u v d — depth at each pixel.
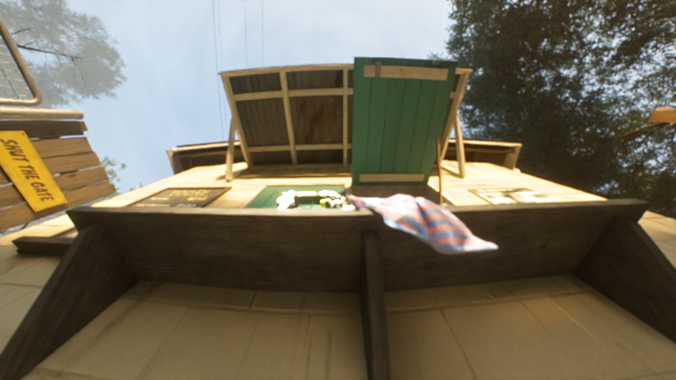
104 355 0.352
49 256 0.654
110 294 0.471
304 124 1.923
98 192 1.262
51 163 1.000
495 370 0.331
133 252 0.510
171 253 0.506
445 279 0.535
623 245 0.422
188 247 0.493
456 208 0.455
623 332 0.363
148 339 0.394
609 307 0.423
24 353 0.305
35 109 0.914
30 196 0.902
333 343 0.412
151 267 0.534
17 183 0.854
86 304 0.414
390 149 1.357
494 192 1.263
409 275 0.524
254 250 0.490
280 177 1.770
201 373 0.340
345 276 0.523
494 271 0.526
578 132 6.000
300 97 1.750
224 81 1.531
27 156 0.891
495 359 0.350
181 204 1.163
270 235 0.468
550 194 1.237
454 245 0.319
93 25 8.245
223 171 2.060
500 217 0.446
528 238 0.476
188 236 0.477
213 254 0.501
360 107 1.194
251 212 0.458
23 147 0.875
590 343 0.352
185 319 0.454
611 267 0.444
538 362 0.334
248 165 2.079
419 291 0.548
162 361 0.354
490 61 3.623
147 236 0.482
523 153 3.943
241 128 1.873
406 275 0.524
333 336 0.428
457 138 1.678
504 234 0.468
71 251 0.402
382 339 0.319
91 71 8.862
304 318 0.476
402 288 0.547
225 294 0.540
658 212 5.028
